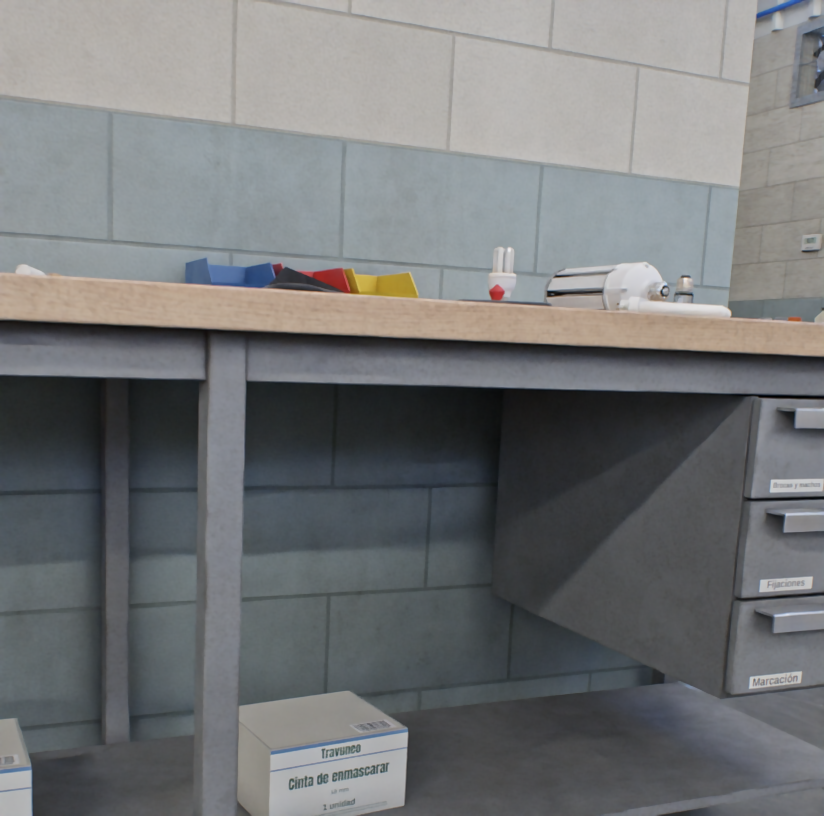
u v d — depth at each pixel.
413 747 1.733
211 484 1.032
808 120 5.262
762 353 1.225
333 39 1.722
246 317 0.976
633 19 1.933
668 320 1.163
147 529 1.739
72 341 0.965
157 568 1.757
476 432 1.951
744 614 1.321
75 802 1.478
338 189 1.768
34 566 1.677
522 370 1.156
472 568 1.998
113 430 1.618
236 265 1.722
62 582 1.699
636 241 2.017
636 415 1.497
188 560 1.776
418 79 1.790
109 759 1.634
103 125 1.606
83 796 1.498
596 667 2.154
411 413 1.892
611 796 1.569
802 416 1.258
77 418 1.665
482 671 2.046
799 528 1.287
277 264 1.605
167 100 1.636
